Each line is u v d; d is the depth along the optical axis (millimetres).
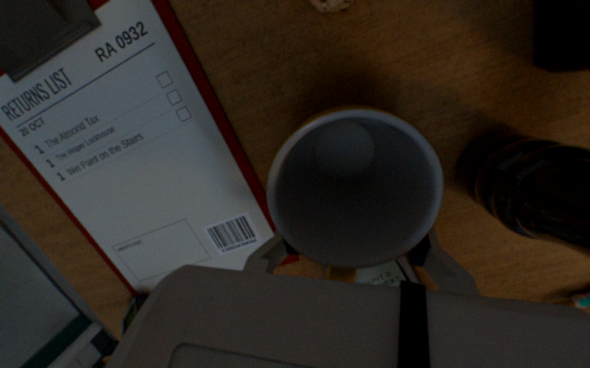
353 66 200
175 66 211
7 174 278
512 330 96
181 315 119
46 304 1772
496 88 194
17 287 1736
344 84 205
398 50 192
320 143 219
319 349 100
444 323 101
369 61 197
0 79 233
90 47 213
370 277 249
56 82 228
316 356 99
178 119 228
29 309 1814
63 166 261
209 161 240
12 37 209
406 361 87
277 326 109
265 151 235
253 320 113
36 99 236
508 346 93
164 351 107
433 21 182
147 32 203
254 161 240
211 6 195
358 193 211
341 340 102
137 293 322
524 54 184
